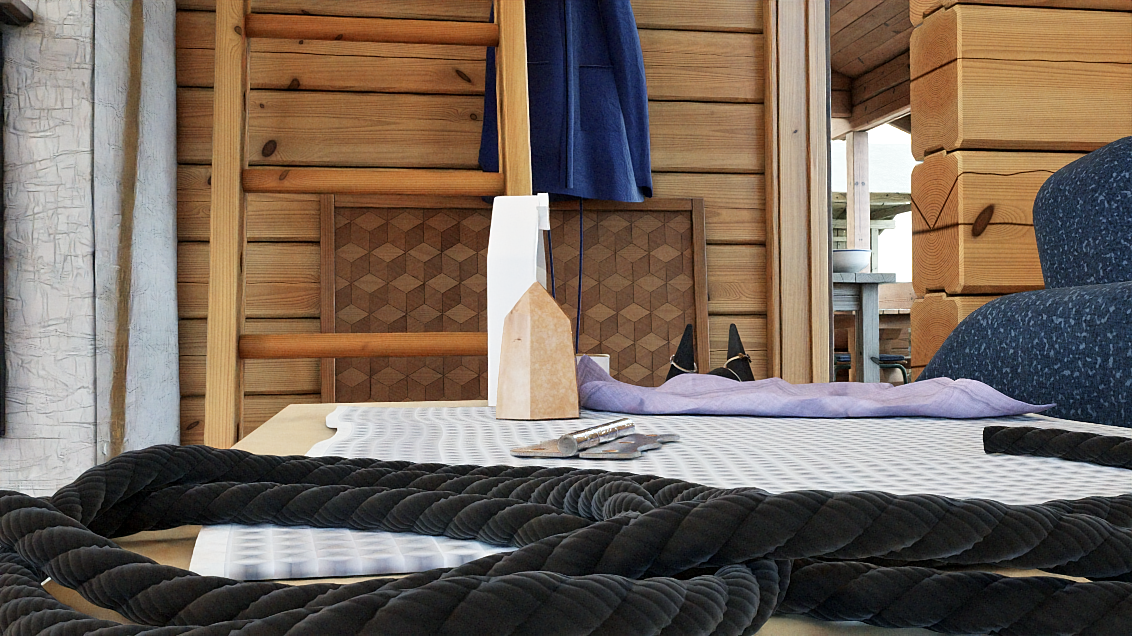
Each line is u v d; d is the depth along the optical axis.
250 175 1.769
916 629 0.167
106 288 1.614
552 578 0.123
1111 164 0.743
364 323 2.203
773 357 2.346
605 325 2.291
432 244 2.242
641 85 2.226
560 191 2.165
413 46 2.257
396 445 0.412
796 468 0.343
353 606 0.116
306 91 2.225
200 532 0.237
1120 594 0.153
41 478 1.528
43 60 1.532
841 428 0.488
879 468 0.336
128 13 1.761
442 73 2.267
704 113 2.368
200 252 2.178
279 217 2.206
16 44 1.525
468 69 2.277
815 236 2.340
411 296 2.224
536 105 2.170
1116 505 0.212
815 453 0.390
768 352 2.375
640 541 0.144
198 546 0.221
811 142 2.340
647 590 0.127
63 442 1.537
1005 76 1.158
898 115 6.061
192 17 2.179
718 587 0.137
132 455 0.238
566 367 0.552
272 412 2.201
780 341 2.347
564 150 2.167
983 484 0.308
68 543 0.172
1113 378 0.502
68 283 1.541
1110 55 1.180
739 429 0.487
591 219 2.308
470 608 0.116
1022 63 1.161
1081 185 0.761
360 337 1.744
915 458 0.359
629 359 2.292
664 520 0.146
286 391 2.209
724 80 2.376
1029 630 0.156
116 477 0.230
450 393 2.219
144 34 1.876
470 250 2.254
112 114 1.656
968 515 0.150
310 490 0.241
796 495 0.148
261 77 2.202
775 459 0.370
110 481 0.229
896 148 14.571
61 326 1.537
